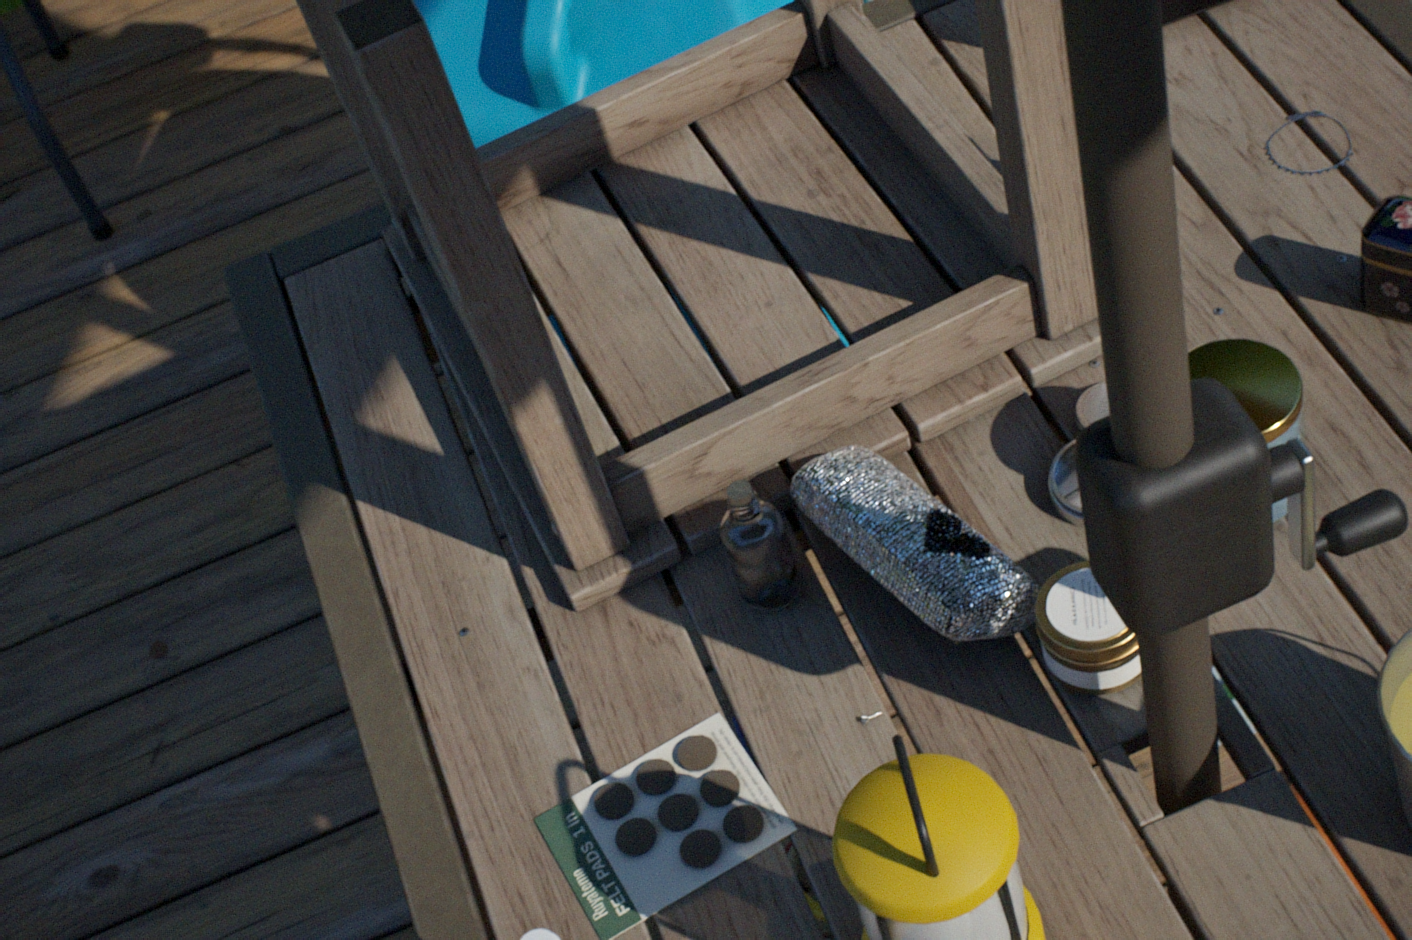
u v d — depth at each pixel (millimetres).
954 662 1319
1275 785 1217
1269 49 1607
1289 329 1429
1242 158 1540
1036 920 1138
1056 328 1436
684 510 1423
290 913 2209
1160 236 915
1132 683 1277
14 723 2460
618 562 1407
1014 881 1083
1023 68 1274
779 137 1640
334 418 1580
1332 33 1602
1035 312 1433
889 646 1338
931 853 1022
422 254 1638
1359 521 1127
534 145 1626
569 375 1527
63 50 3294
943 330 1409
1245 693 1260
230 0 3304
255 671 2429
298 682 2405
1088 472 1043
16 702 2481
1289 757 1226
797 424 1413
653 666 1369
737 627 1374
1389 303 1405
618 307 1560
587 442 1334
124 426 2740
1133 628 1091
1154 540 1035
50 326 2900
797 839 1264
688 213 1608
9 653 2532
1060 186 1351
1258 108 1569
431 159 1150
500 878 1294
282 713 2381
